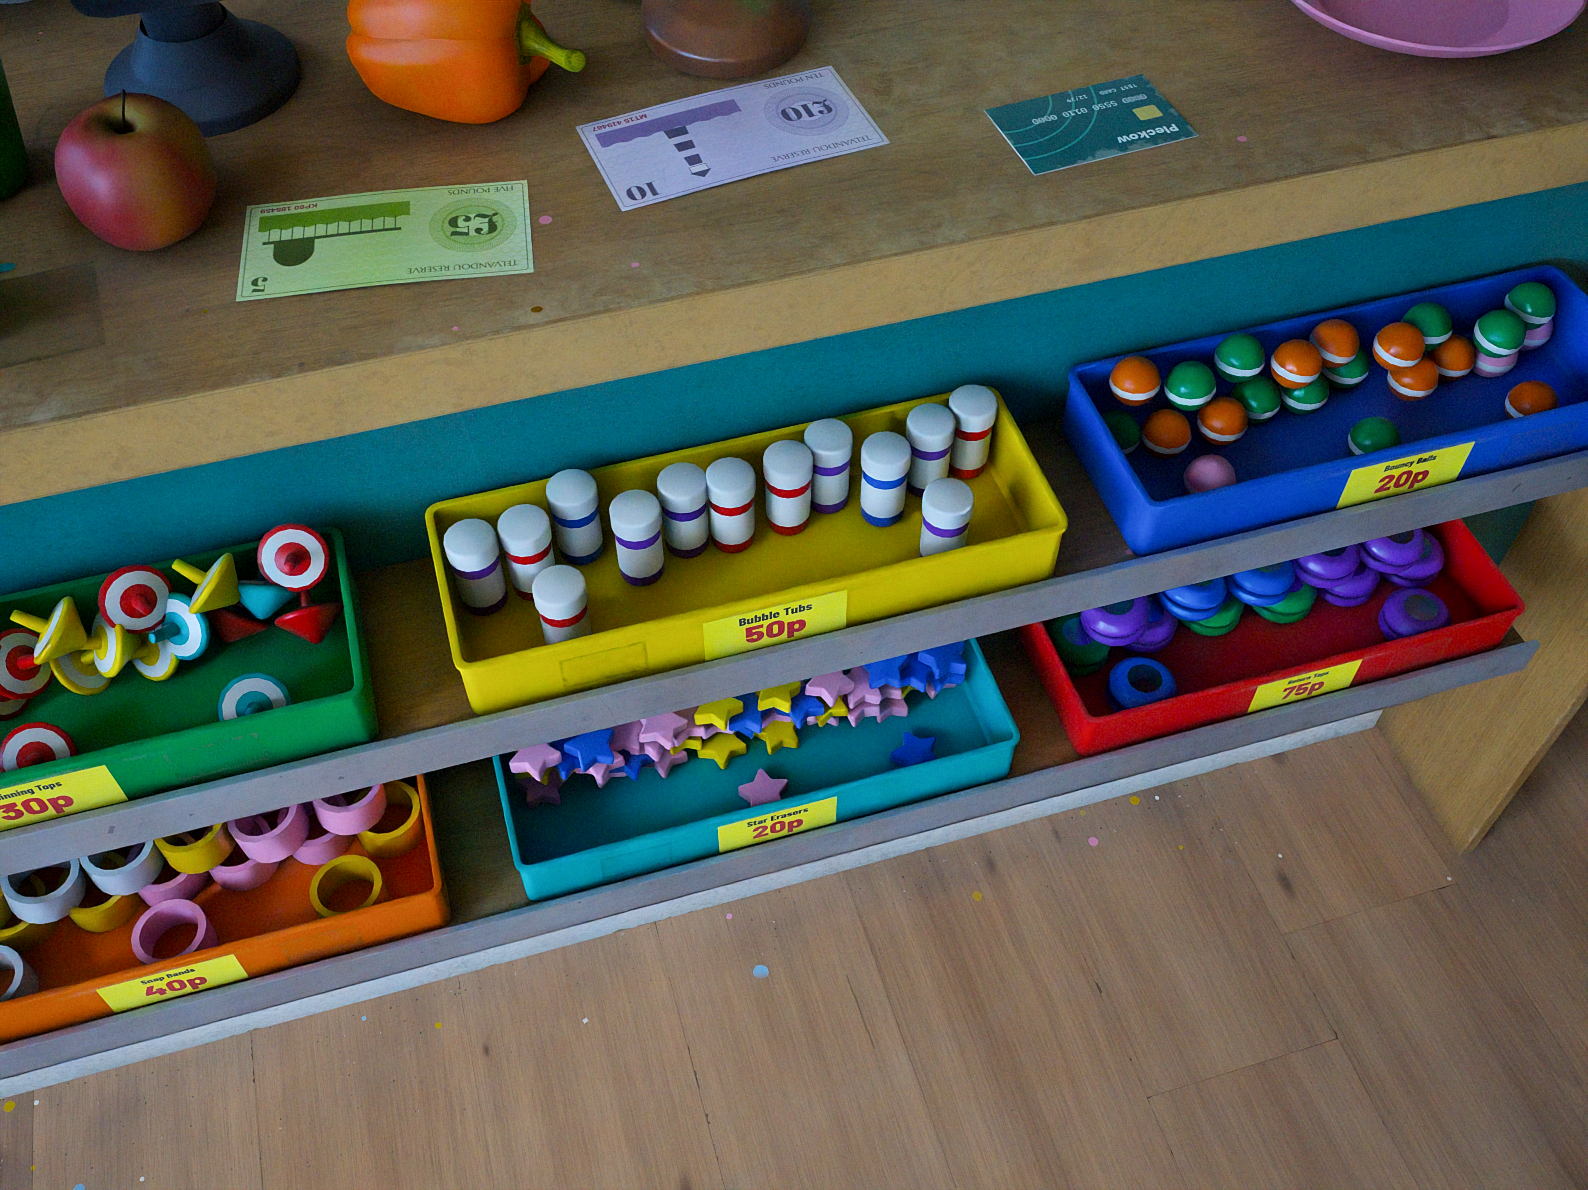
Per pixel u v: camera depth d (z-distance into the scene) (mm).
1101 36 755
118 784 796
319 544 841
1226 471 918
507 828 1006
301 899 1025
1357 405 995
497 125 709
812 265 645
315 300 632
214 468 820
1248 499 900
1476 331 976
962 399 916
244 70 710
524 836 1055
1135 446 949
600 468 896
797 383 900
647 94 724
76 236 658
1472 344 1000
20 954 1001
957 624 892
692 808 1069
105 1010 969
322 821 1022
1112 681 1105
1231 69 736
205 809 817
